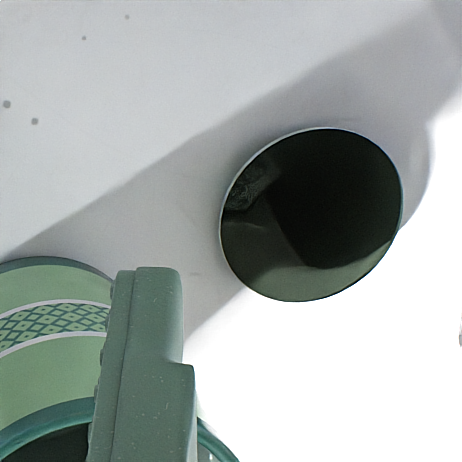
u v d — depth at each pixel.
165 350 0.177
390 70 0.383
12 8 0.354
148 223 0.393
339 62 0.379
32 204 0.383
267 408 0.433
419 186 0.403
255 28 0.369
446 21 0.379
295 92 0.381
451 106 0.392
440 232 0.413
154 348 0.176
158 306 0.184
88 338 0.326
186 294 0.407
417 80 0.386
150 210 0.391
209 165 0.387
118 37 0.363
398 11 0.375
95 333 0.330
